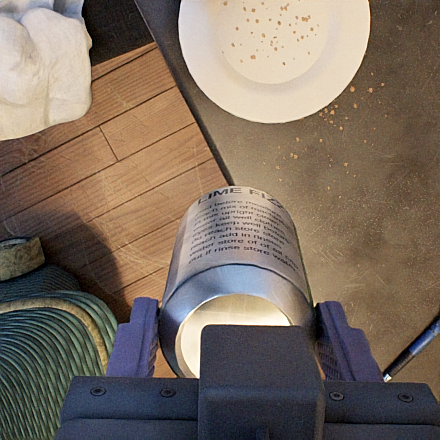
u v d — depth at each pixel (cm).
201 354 18.0
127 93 132.7
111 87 132.1
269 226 30.7
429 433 18.1
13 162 134.4
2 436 100.0
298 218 64.6
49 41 80.9
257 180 63.2
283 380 16.6
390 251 66.3
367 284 67.1
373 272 66.8
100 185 137.1
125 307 144.8
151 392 19.7
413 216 65.5
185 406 19.1
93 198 137.7
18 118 86.3
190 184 138.7
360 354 24.4
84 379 20.3
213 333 18.8
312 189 63.9
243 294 26.1
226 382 16.5
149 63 131.5
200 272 26.6
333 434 18.0
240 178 63.0
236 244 28.0
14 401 103.7
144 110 133.8
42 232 138.7
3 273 125.4
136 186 137.8
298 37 59.5
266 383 16.5
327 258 65.9
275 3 58.5
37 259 129.4
